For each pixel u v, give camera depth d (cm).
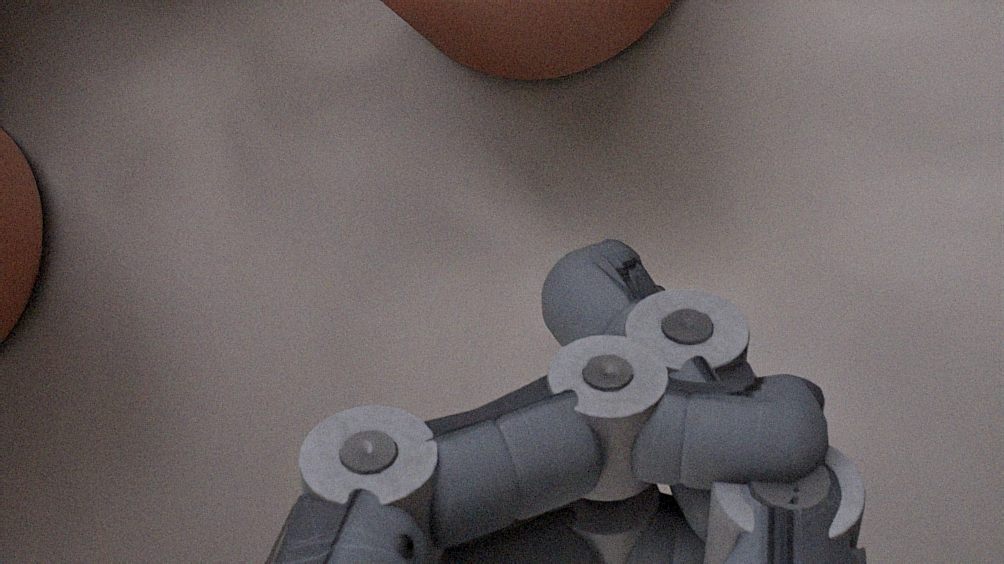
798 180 34.6
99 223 40.2
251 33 39.7
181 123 39.9
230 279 38.7
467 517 16.1
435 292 36.9
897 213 33.8
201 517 37.9
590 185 36.1
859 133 34.4
